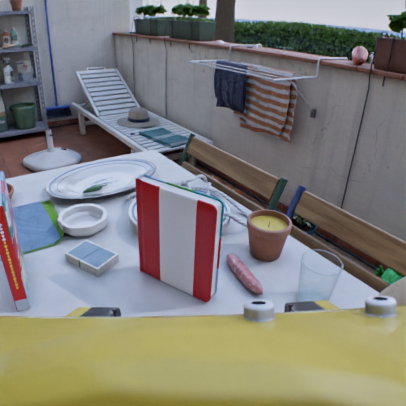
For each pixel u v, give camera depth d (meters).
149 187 0.607
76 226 0.795
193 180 1.033
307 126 2.087
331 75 1.866
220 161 1.131
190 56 2.889
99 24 3.871
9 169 2.954
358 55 1.736
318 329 0.060
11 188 0.960
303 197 0.893
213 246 0.580
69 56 3.831
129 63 3.858
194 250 0.604
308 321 0.065
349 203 1.969
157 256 0.663
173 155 2.963
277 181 0.957
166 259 0.652
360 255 1.973
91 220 0.864
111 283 0.679
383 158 1.735
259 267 0.738
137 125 3.086
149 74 3.539
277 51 2.229
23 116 3.557
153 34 3.341
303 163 2.182
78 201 0.965
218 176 2.937
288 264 0.750
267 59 2.214
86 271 0.707
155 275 0.690
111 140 3.681
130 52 3.776
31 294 0.641
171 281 0.669
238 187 2.747
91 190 1.003
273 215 0.784
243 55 2.382
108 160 1.167
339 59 1.962
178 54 3.027
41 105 3.871
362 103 1.757
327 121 1.961
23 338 0.059
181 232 0.604
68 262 0.730
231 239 0.827
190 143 1.258
